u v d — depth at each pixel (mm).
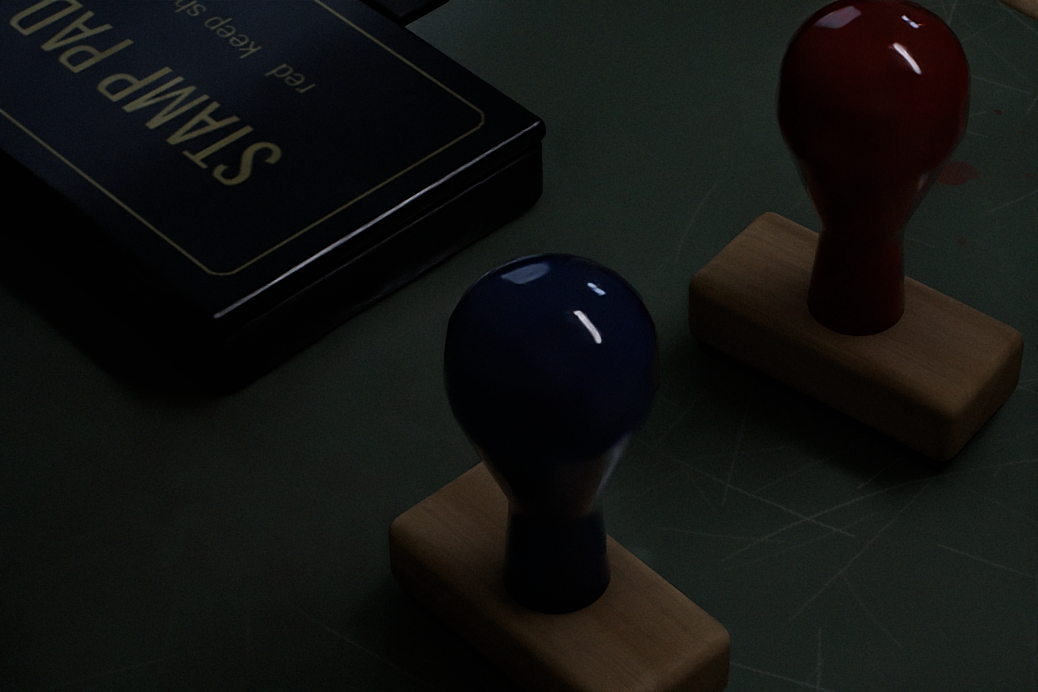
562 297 370
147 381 463
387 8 506
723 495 447
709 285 458
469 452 453
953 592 434
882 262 441
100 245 462
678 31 532
